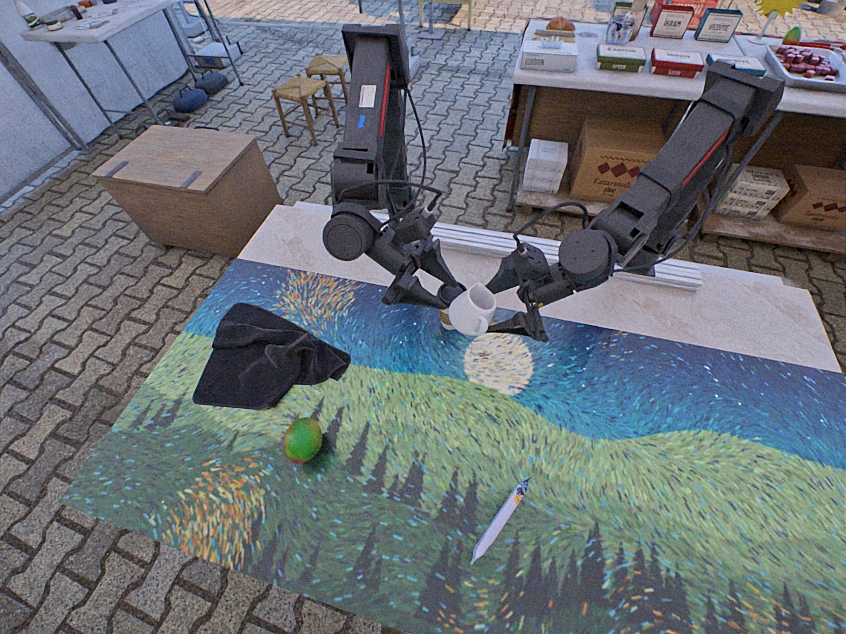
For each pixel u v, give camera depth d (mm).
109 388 1550
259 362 751
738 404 674
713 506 581
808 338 749
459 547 563
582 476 615
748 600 510
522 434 658
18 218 2243
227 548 571
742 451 627
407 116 2769
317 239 967
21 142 2313
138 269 1946
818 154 1984
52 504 1289
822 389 684
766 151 2047
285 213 1032
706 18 1564
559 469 622
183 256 1993
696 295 822
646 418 666
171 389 732
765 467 610
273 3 4533
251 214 1857
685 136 480
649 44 1619
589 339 765
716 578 527
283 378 732
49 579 1160
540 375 723
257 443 665
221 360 764
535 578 537
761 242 1905
